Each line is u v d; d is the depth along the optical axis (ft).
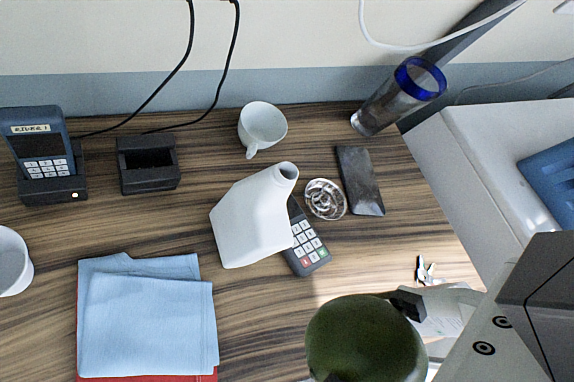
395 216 1.941
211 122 1.983
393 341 0.615
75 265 1.499
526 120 2.286
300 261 1.615
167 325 1.386
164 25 1.389
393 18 1.628
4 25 1.241
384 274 1.767
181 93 1.850
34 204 1.540
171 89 1.799
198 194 1.764
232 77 1.808
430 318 1.275
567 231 0.361
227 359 1.450
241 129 1.789
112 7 1.262
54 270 1.474
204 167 1.842
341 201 1.915
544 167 2.086
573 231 0.356
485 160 2.042
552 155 1.895
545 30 1.989
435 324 1.273
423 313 0.690
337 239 1.804
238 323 1.523
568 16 1.904
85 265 1.451
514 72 2.414
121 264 1.503
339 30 1.631
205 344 1.381
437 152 2.293
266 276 1.642
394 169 2.093
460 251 1.921
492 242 2.034
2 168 1.627
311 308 1.616
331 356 0.654
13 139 1.158
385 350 0.610
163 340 1.359
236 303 1.559
